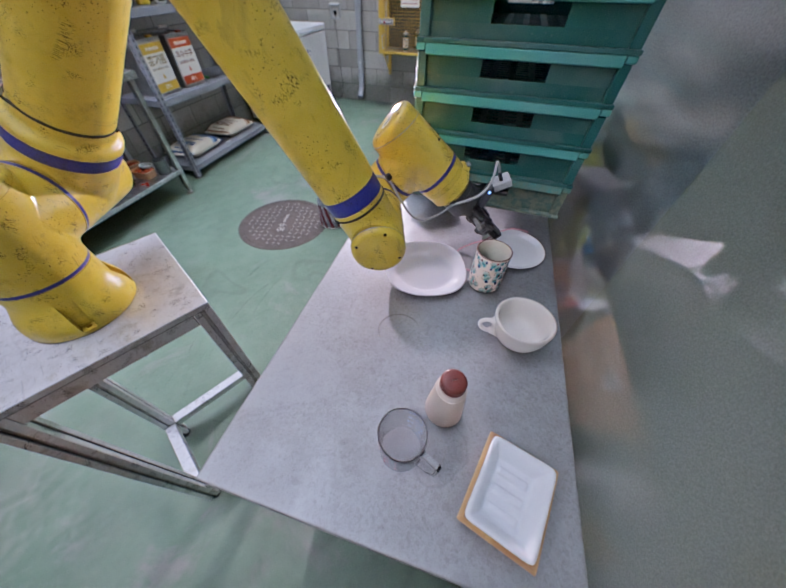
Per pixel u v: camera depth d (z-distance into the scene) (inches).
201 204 99.62
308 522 15.21
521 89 22.06
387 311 24.54
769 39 104.58
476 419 18.72
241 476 16.54
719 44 115.39
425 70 22.83
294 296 72.17
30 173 19.63
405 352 21.94
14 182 18.14
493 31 20.27
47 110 17.75
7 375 20.67
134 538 41.55
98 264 23.45
